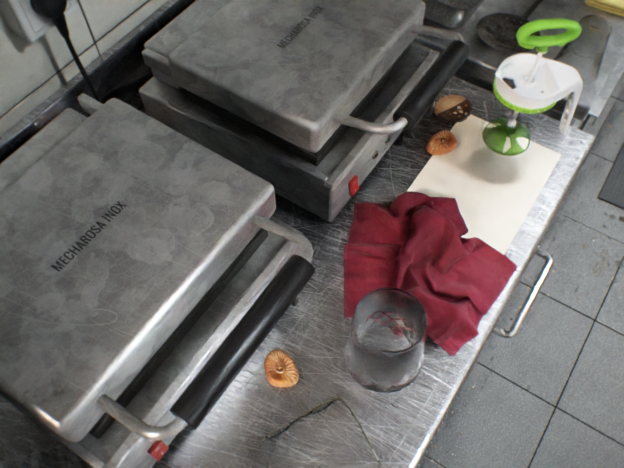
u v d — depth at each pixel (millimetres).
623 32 1114
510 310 1773
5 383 554
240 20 830
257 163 853
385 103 877
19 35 783
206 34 814
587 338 1727
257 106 758
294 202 877
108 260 622
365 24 825
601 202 1979
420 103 730
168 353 668
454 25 1104
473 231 878
